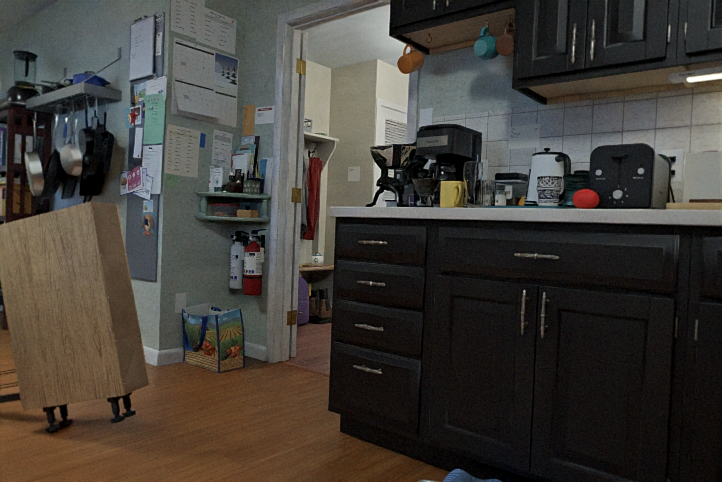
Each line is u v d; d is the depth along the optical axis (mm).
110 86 3495
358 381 2023
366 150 5202
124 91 3376
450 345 1782
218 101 3327
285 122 3244
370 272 1991
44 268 2042
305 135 4956
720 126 1826
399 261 1921
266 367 3150
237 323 3102
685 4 1629
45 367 2046
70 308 2015
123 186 3332
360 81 5258
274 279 3244
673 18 1649
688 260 1362
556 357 1555
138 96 3242
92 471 1779
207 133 3281
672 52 1650
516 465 1626
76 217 2004
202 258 3292
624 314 1438
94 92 3269
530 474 1619
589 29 1787
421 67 2391
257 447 2021
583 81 1933
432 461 1925
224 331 3032
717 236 1324
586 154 2104
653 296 1412
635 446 1425
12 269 2080
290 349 3377
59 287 2026
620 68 1744
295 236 3355
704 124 1856
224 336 3030
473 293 1722
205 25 3236
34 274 2054
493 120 2355
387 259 1953
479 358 1709
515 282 1654
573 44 1789
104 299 1978
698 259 1349
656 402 1388
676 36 1644
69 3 3908
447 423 1788
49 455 1885
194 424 2225
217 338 2988
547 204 1792
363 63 5236
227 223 3403
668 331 1372
